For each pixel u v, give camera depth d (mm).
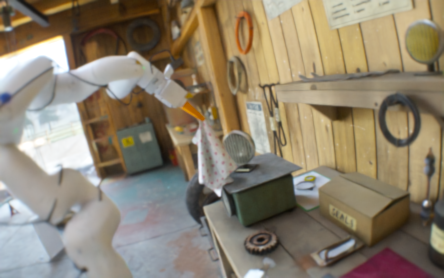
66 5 3814
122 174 5106
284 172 858
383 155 865
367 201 646
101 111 5017
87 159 7640
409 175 749
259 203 865
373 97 592
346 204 684
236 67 2025
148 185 4135
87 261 417
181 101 788
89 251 413
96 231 430
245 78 2038
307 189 1037
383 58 746
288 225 835
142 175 4754
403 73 624
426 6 522
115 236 2647
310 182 1095
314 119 1275
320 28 1016
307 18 1075
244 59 1945
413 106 446
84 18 4433
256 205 863
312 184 1078
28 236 2873
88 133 4839
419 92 448
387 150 839
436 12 502
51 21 4397
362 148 977
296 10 1131
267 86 1493
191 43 3658
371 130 901
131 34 4786
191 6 2282
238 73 2006
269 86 1493
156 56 5029
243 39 1849
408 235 587
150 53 5114
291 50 1295
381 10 675
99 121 5033
